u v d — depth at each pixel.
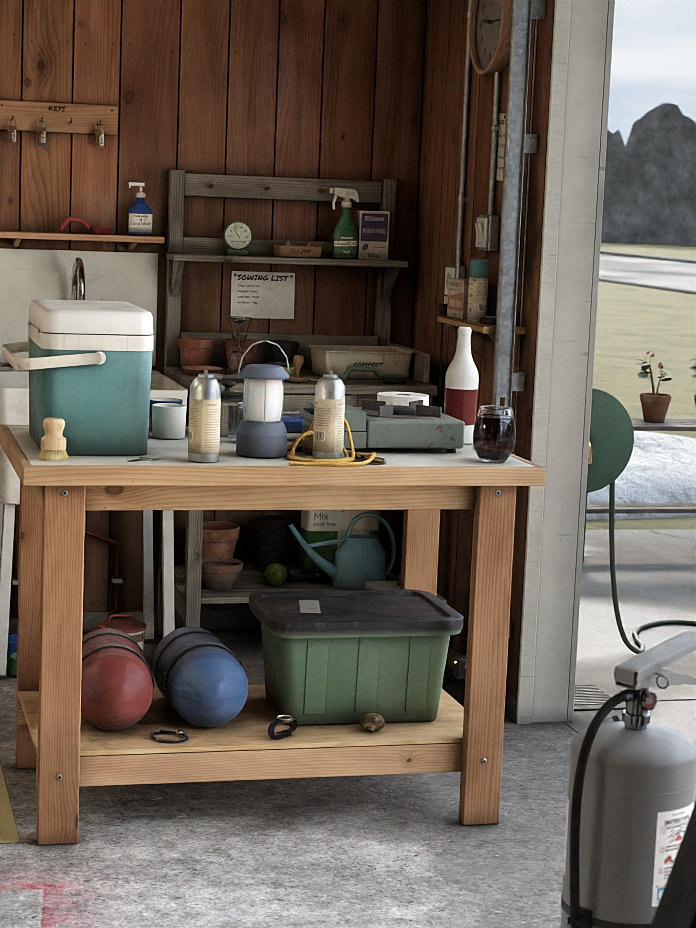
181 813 4.411
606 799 2.929
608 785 2.925
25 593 4.636
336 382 4.218
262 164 6.080
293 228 6.135
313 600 4.647
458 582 5.795
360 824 4.384
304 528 6.109
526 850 4.253
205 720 4.367
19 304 5.946
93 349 4.133
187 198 6.035
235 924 3.756
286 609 4.536
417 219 6.297
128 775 4.224
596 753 2.939
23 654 4.657
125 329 4.146
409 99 6.169
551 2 5.040
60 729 4.131
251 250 6.054
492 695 4.373
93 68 5.904
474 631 4.339
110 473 4.026
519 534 5.266
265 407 4.229
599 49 5.068
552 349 5.158
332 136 6.123
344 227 6.017
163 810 4.427
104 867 4.041
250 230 5.978
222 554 5.999
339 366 5.823
